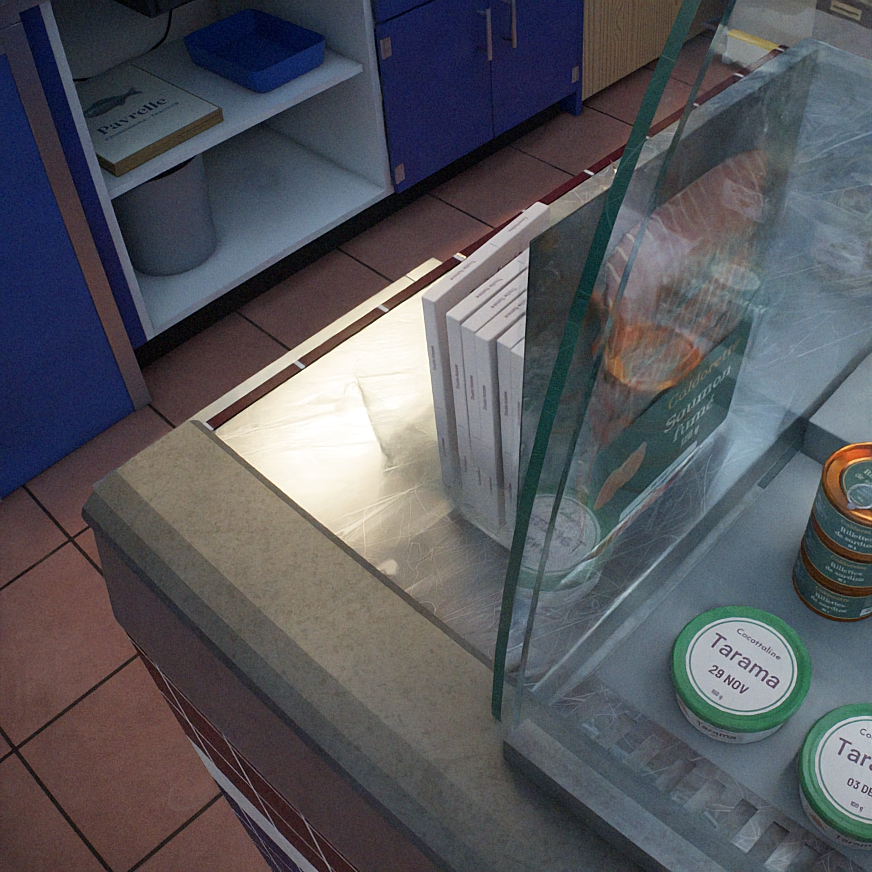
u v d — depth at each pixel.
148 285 2.137
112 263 1.882
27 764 1.482
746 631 0.701
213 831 1.421
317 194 2.376
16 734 1.519
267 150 2.520
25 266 1.695
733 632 0.700
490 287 0.674
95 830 1.411
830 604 0.737
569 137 2.795
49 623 1.675
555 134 2.807
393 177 2.376
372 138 2.308
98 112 1.996
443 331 0.687
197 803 1.452
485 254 0.700
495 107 2.524
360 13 2.091
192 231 2.119
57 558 1.776
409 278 1.016
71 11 2.167
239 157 2.499
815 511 0.713
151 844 1.401
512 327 0.645
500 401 0.673
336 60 2.196
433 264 1.030
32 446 1.875
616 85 3.009
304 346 0.943
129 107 2.007
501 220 2.515
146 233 2.068
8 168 1.587
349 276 2.360
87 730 1.532
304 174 2.438
